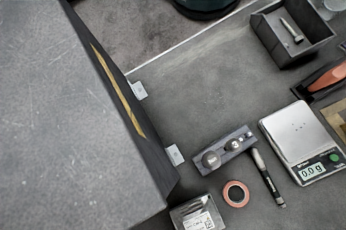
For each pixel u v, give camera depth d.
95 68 0.249
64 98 0.243
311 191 0.558
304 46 0.631
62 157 0.230
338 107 0.590
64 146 0.232
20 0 0.273
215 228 0.532
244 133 0.551
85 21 1.738
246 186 0.573
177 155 0.596
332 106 0.592
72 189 0.223
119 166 0.223
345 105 0.590
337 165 0.545
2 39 0.265
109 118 0.234
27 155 0.234
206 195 0.548
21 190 0.227
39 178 0.228
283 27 0.648
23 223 0.221
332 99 0.598
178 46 0.669
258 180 0.573
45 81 0.249
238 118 0.609
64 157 0.230
